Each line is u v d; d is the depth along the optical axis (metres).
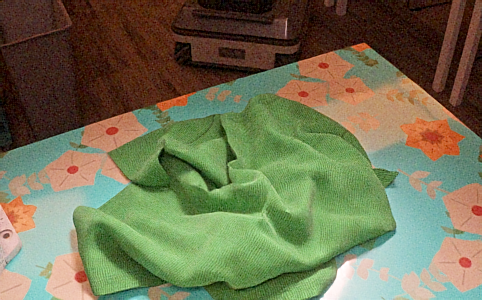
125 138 0.729
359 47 0.895
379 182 0.641
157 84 2.085
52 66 1.663
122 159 0.695
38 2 1.801
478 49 2.289
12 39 1.831
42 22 1.849
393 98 0.793
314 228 0.585
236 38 1.986
